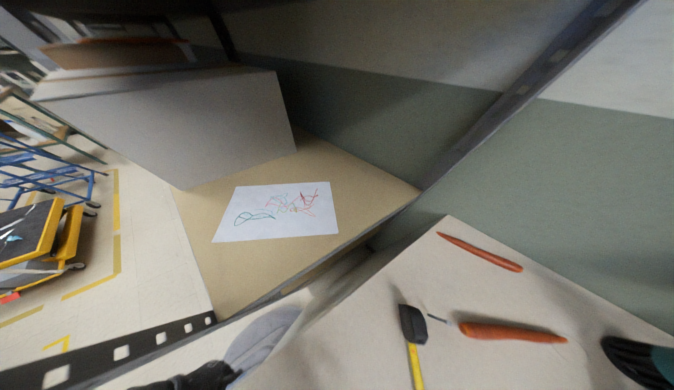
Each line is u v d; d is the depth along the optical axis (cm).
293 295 99.7
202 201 40.5
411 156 40.5
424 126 33.5
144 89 26.1
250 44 60.7
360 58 34.1
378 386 22.3
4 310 94.3
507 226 34.2
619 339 24.5
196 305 96.0
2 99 143.1
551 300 29.4
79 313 93.3
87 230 132.3
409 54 27.6
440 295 30.0
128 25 166.6
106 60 40.5
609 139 19.0
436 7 22.1
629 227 22.1
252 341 72.9
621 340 24.3
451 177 36.3
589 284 30.0
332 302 35.4
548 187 25.6
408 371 23.2
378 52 30.9
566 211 25.8
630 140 18.1
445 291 30.4
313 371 23.2
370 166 51.1
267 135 45.2
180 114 31.0
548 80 18.9
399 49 28.2
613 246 24.5
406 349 24.9
